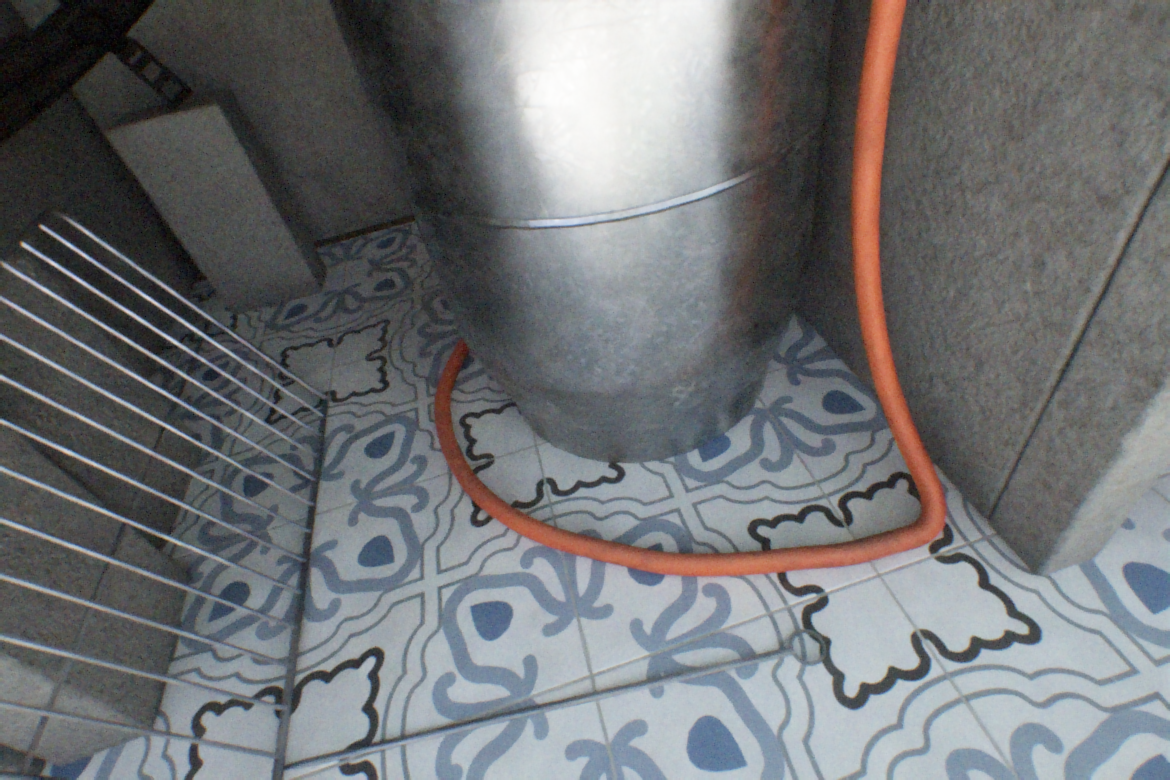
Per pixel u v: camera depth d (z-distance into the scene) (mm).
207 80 725
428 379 606
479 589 425
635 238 318
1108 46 241
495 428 539
